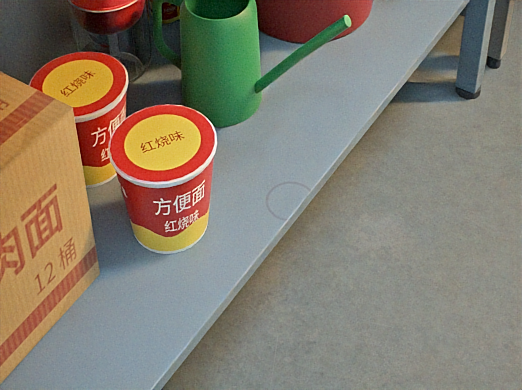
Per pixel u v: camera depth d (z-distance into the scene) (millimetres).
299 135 1135
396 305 1171
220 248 991
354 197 1327
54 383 863
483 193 1326
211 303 933
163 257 983
